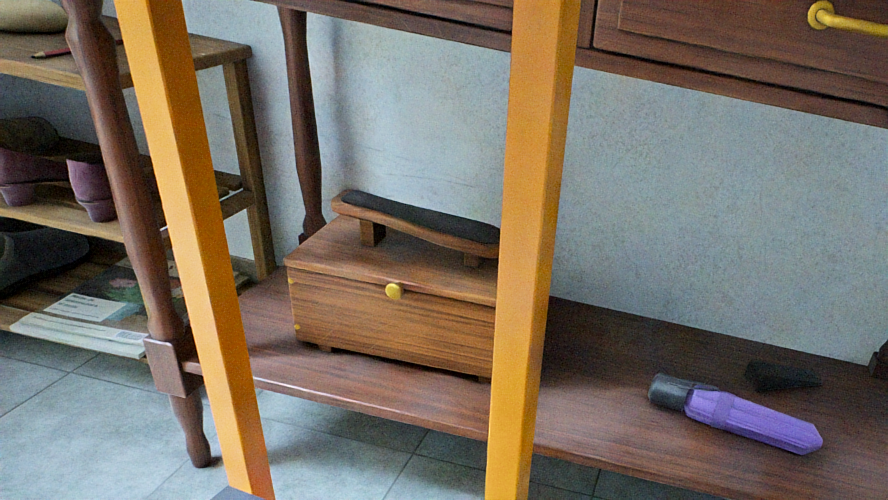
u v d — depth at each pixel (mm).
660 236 1155
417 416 891
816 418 1025
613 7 585
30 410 1070
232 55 1047
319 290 912
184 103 532
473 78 1065
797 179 1066
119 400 1118
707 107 1030
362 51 1072
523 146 449
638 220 1146
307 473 1051
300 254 901
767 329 1217
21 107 1227
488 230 944
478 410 918
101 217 990
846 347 1210
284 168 1205
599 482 1134
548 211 479
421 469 1096
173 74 516
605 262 1199
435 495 1055
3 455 990
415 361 958
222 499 662
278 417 1143
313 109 1083
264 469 764
